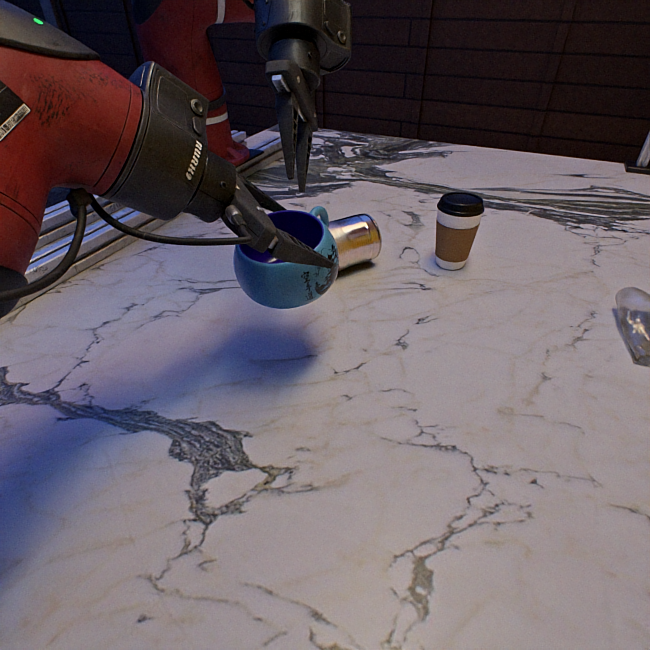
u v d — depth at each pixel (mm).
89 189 309
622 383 487
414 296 625
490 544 348
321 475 397
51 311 600
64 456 415
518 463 406
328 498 380
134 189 312
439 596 318
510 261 702
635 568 333
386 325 572
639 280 655
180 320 582
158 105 310
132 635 300
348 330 564
